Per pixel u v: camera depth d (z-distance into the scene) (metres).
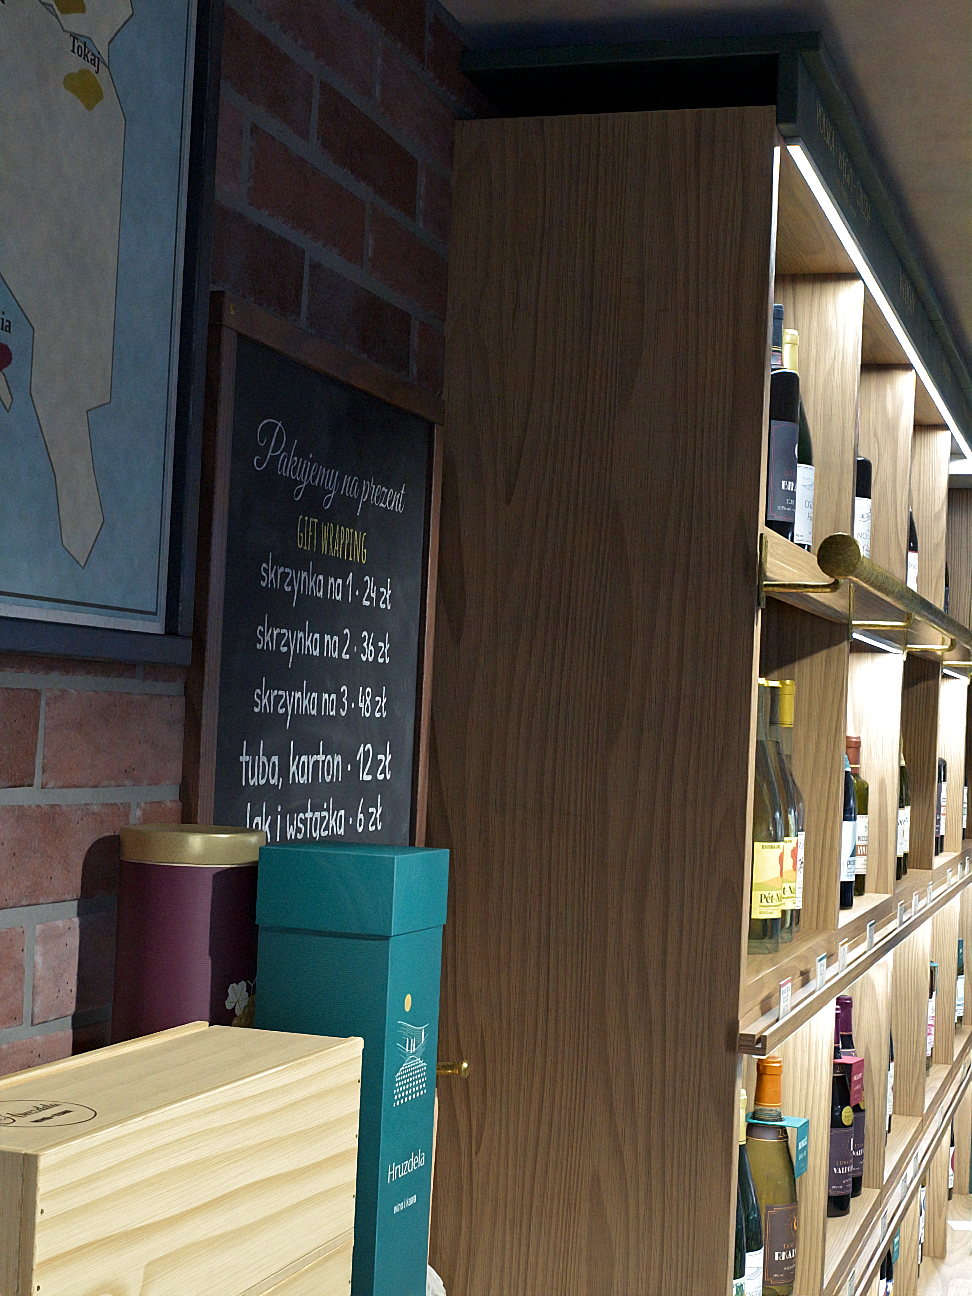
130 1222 0.923
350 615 1.782
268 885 1.298
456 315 2.018
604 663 1.955
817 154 2.048
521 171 2.004
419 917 1.311
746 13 1.971
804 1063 2.507
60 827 1.324
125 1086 1.023
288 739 1.660
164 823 1.466
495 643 1.989
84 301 1.308
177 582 1.431
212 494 1.497
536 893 1.965
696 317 1.944
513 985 1.967
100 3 1.314
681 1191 1.908
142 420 1.389
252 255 1.580
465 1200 1.972
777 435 2.333
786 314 2.559
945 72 2.118
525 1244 1.952
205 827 1.398
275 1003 1.294
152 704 1.444
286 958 1.293
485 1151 1.968
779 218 2.282
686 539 1.936
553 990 1.955
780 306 2.364
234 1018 1.332
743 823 1.907
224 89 1.527
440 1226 1.978
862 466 3.061
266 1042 1.177
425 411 1.927
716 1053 1.904
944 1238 4.286
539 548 1.980
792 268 2.527
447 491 2.012
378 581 1.844
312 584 1.697
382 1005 1.270
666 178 1.959
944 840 4.325
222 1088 1.011
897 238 2.635
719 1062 1.903
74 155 1.290
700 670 1.926
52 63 1.260
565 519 1.974
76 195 1.294
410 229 1.921
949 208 2.664
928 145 2.384
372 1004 1.272
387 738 1.880
